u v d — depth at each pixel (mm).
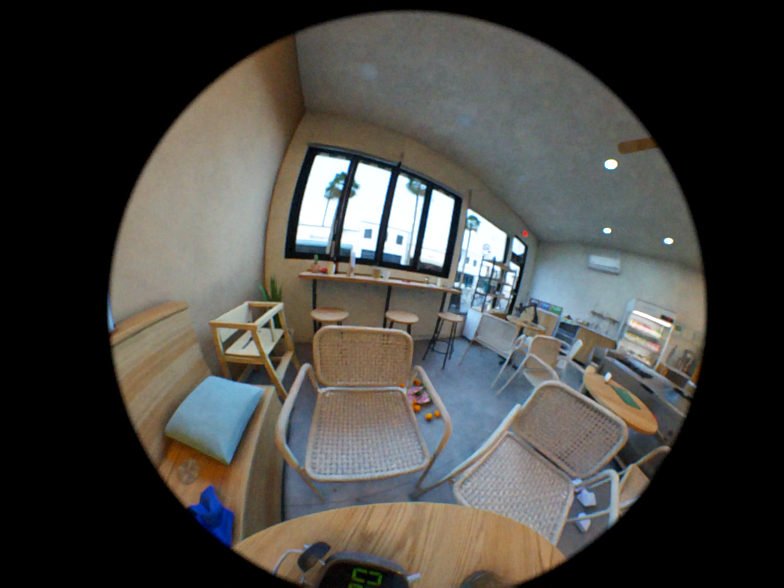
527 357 981
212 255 409
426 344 2244
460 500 217
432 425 910
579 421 252
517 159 1041
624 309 1172
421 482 441
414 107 696
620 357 583
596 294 1832
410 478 508
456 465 592
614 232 958
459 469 290
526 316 3407
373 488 422
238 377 656
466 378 1533
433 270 2117
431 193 1682
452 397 1227
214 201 292
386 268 1744
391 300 1914
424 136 1130
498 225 2213
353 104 625
